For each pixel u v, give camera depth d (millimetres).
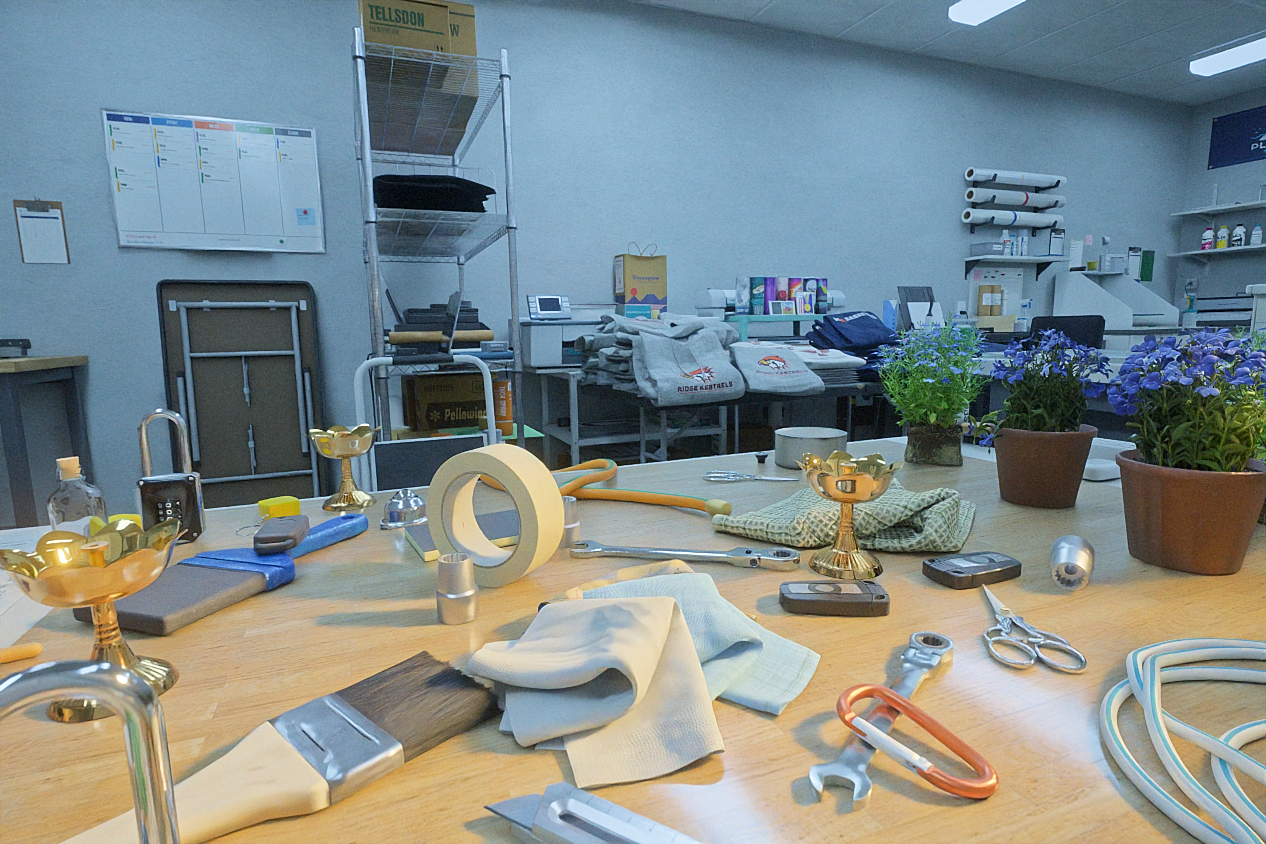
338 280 3102
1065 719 340
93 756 325
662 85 3595
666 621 375
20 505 2248
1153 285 5448
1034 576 531
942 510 587
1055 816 274
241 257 2940
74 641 449
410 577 555
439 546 545
